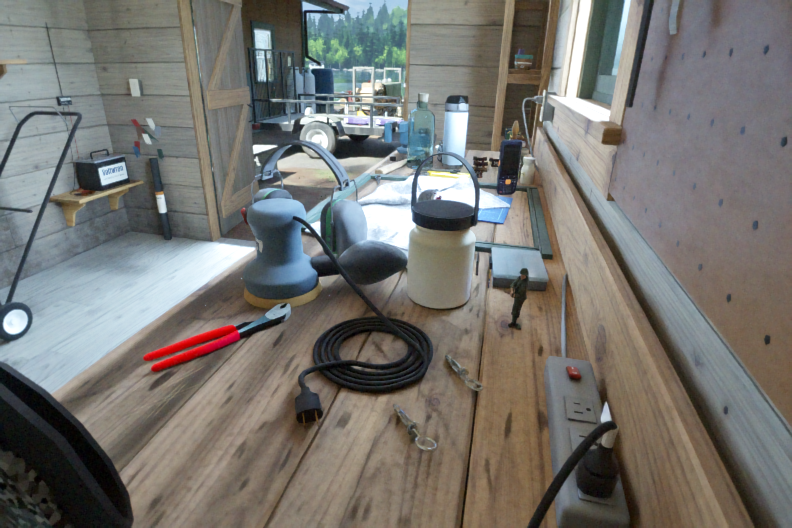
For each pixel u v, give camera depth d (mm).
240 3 3322
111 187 2962
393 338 592
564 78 1356
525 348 577
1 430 187
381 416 458
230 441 421
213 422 443
